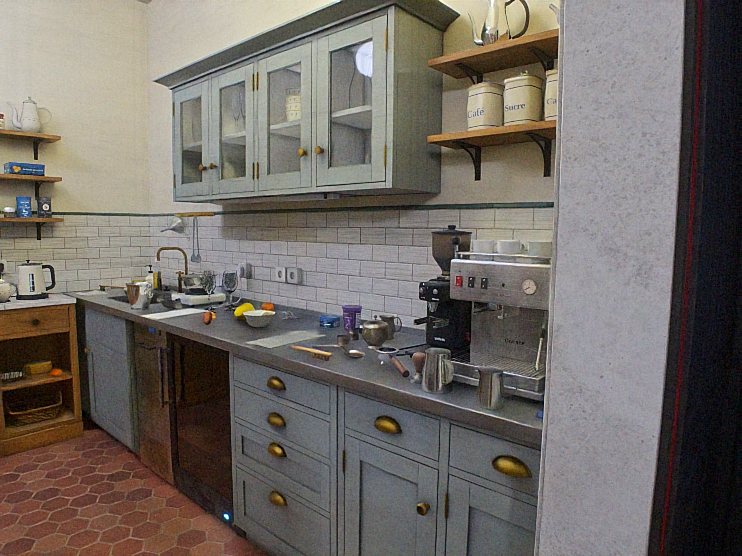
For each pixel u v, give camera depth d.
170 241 3.498
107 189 3.459
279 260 2.687
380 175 1.771
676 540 0.890
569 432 0.717
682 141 0.607
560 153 0.712
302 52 2.001
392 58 1.700
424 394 1.338
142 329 2.604
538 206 1.713
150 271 3.517
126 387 2.707
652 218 0.627
